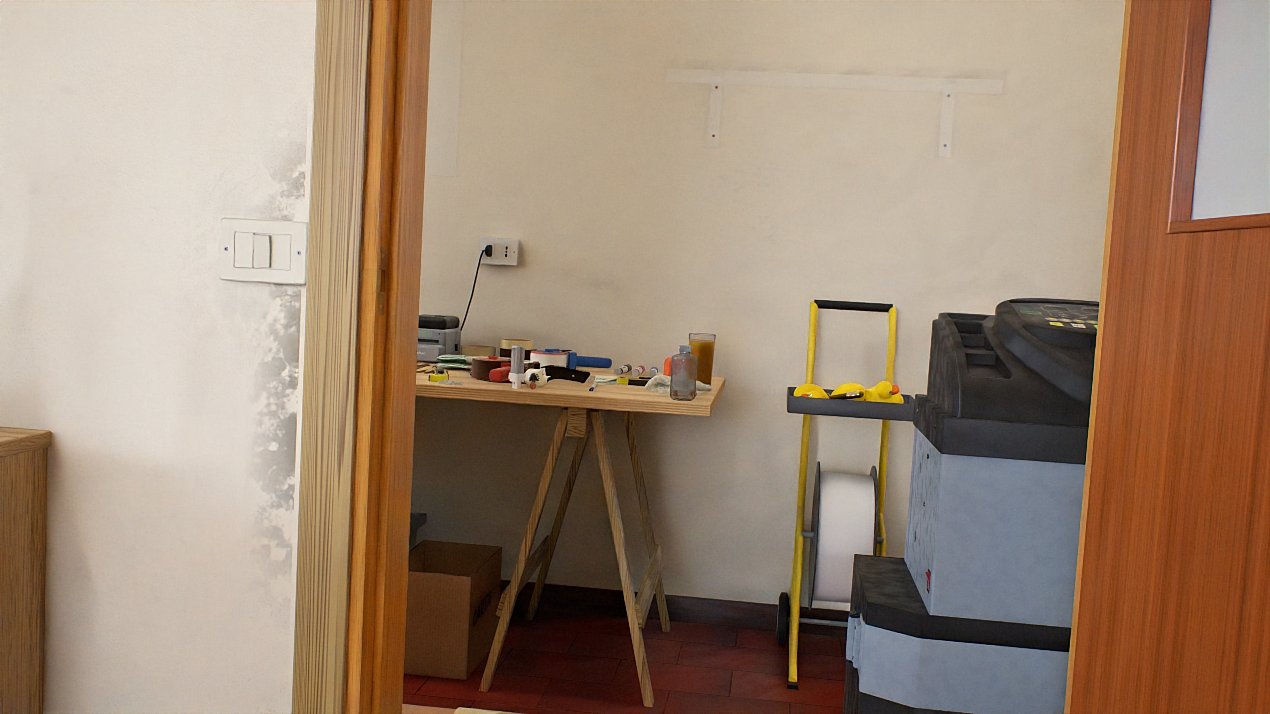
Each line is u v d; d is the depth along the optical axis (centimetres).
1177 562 113.7
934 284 339.1
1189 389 113.2
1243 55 110.3
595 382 302.8
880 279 340.9
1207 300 110.6
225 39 149.1
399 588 162.5
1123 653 125.0
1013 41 331.7
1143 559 121.4
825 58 338.6
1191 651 109.8
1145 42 128.5
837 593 307.8
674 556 354.3
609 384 303.2
